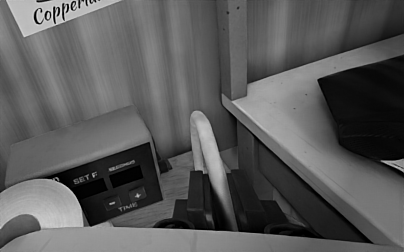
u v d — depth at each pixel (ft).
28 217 0.850
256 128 1.372
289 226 0.240
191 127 0.586
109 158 1.026
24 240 0.190
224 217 0.344
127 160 1.046
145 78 1.573
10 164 1.083
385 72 1.179
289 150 1.191
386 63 1.213
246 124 1.455
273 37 1.606
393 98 1.097
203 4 1.437
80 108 1.583
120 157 1.033
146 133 1.032
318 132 1.230
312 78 1.527
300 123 1.293
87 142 1.074
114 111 1.197
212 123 1.820
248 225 0.254
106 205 1.119
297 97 1.436
